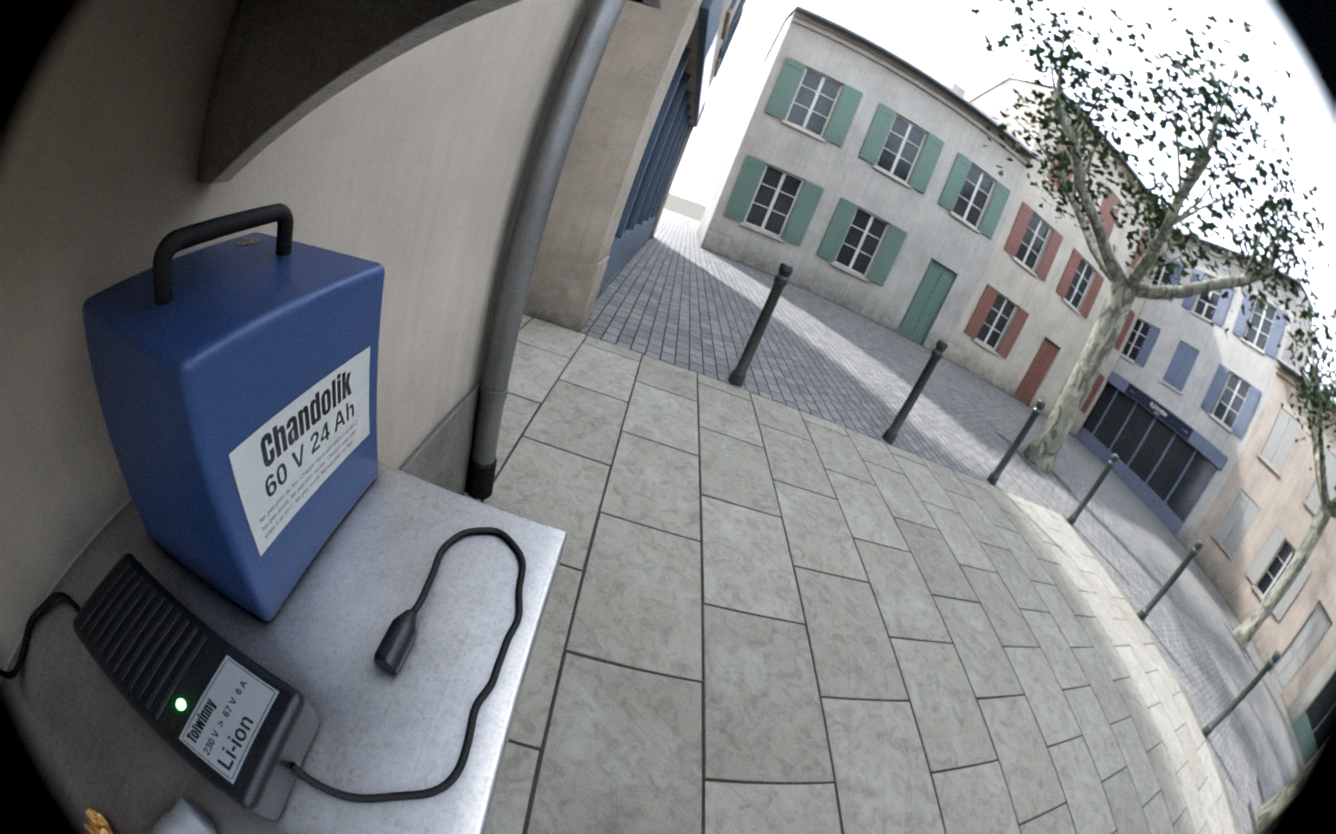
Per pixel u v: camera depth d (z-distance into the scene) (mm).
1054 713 1265
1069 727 1188
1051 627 1865
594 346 2950
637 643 1202
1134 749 1015
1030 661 1566
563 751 848
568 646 1115
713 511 1883
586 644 1141
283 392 206
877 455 3089
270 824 104
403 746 200
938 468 3365
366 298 275
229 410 158
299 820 119
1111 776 891
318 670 210
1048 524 3308
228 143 185
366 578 291
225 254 208
